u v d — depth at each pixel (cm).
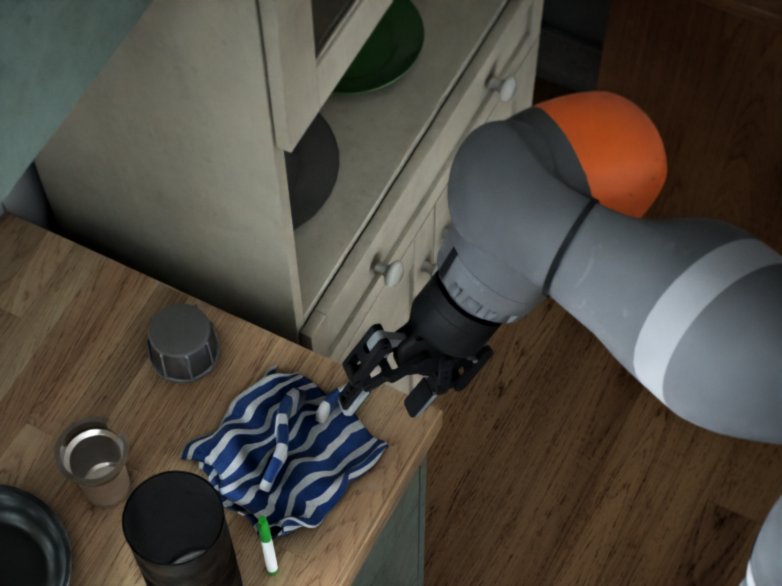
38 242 185.1
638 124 118.0
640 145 117.2
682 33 217.3
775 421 106.0
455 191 119.7
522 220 113.6
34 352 178.2
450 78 199.8
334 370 173.7
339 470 167.5
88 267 182.9
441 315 129.6
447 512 263.8
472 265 124.3
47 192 190.0
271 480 164.2
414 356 134.4
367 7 154.3
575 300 112.9
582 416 269.8
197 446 169.2
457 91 200.4
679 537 258.1
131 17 125.3
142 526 153.0
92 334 178.6
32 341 178.9
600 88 236.2
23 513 167.3
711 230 108.6
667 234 108.8
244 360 175.3
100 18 120.9
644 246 108.9
